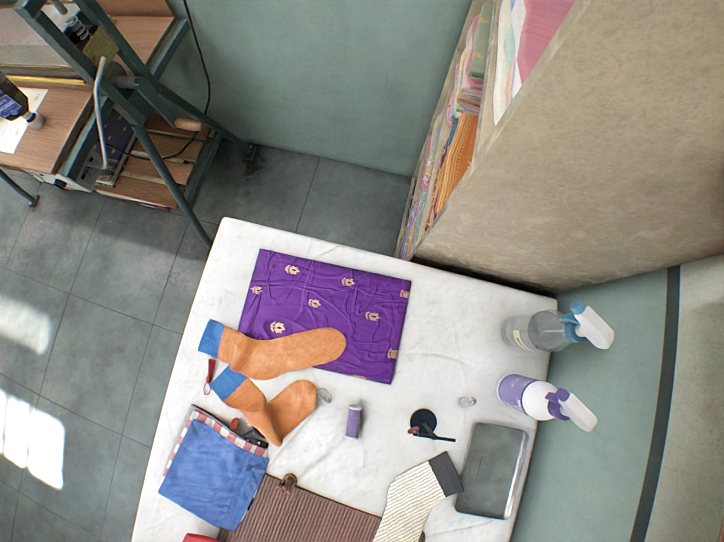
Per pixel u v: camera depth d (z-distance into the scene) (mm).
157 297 1409
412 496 510
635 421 345
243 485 503
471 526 500
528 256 464
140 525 497
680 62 128
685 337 308
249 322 566
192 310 582
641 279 398
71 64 561
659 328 348
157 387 1324
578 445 432
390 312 572
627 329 403
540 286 603
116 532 1181
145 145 850
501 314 578
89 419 1289
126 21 818
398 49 826
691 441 264
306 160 1546
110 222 1488
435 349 566
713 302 282
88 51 572
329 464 526
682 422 282
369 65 911
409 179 1523
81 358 1347
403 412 544
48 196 1526
